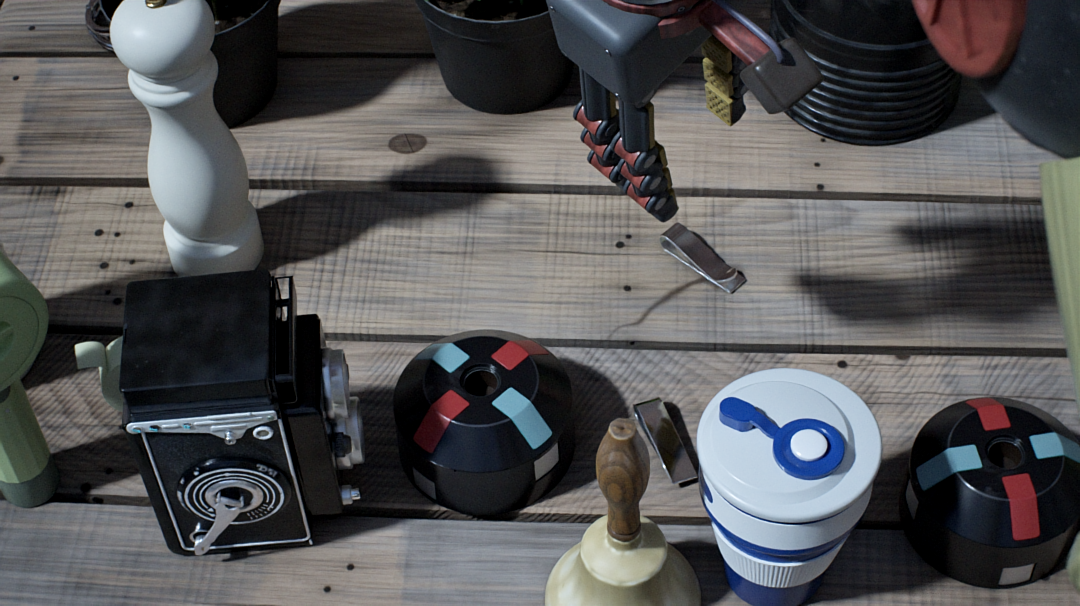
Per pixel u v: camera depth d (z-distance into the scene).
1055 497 0.919
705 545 0.972
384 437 1.025
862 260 1.101
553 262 1.106
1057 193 0.295
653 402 1.018
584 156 1.164
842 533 0.867
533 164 1.160
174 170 1.029
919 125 1.158
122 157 1.176
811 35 1.117
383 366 1.058
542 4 1.130
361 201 1.144
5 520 0.993
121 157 1.176
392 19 1.256
